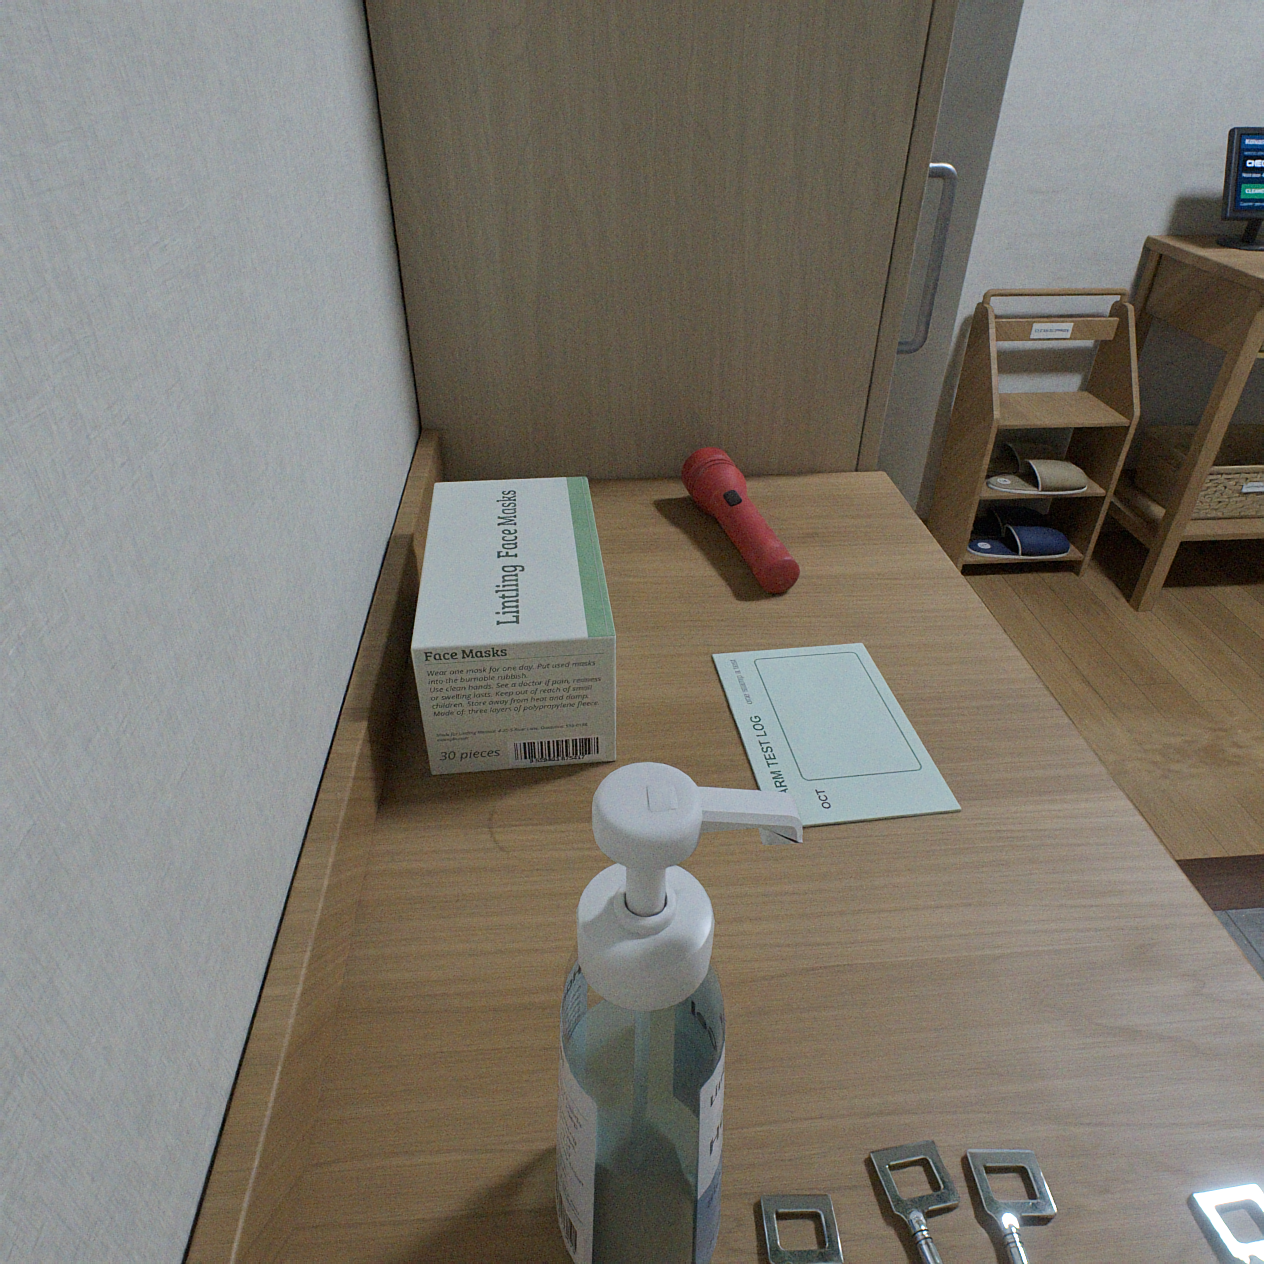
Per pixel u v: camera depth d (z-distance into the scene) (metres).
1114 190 2.041
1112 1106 0.337
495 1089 0.339
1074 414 2.145
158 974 0.244
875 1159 0.317
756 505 0.744
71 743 0.206
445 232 0.660
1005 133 1.953
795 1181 0.314
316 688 0.409
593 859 0.431
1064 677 1.995
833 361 0.743
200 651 0.281
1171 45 1.885
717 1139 0.250
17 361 0.191
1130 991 0.377
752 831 0.447
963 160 2.106
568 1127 0.245
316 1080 0.331
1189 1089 0.342
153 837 0.245
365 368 0.543
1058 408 2.176
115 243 0.237
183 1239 0.253
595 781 0.475
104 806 0.220
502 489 0.572
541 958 0.386
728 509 0.674
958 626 0.600
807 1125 0.329
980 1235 0.300
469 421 0.744
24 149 0.197
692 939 0.211
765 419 0.767
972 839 0.445
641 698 0.533
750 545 0.638
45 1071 0.191
